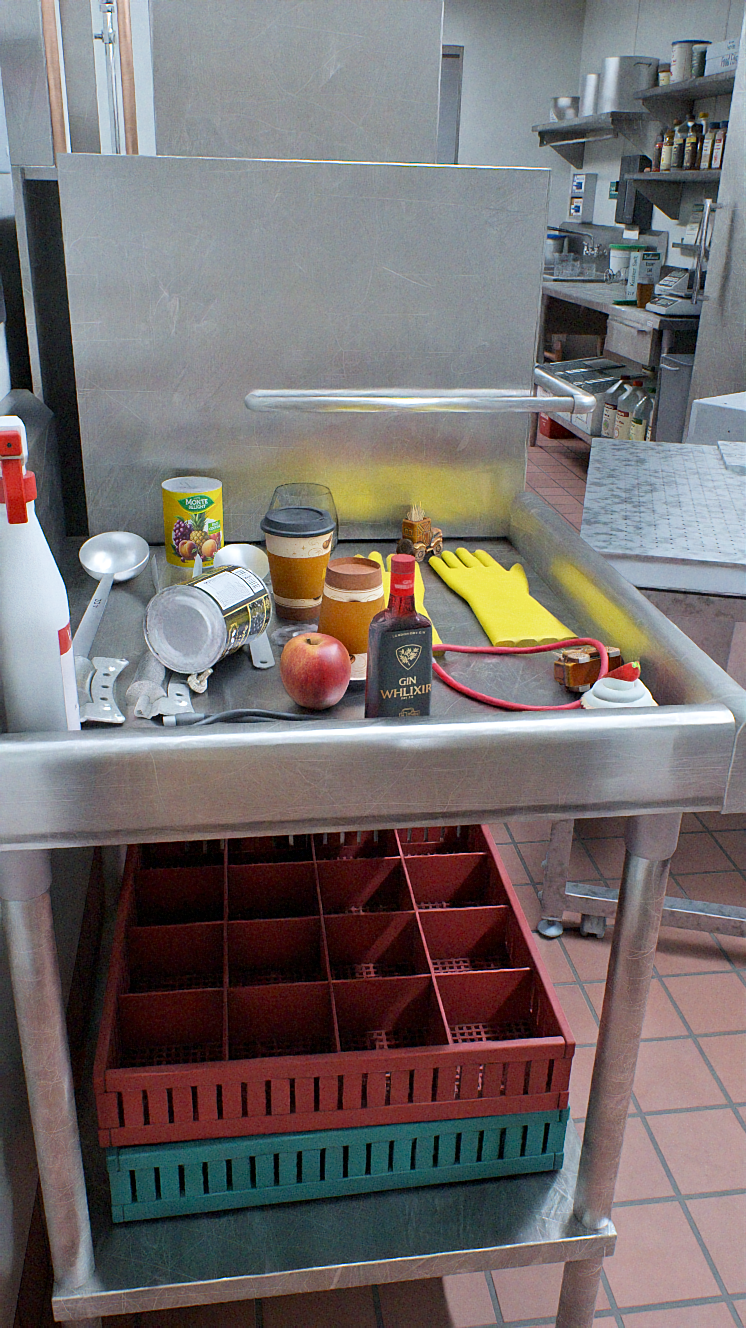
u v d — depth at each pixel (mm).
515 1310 1364
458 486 1466
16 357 1398
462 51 6935
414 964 1341
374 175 1290
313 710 997
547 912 2020
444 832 1574
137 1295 1065
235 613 1028
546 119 7152
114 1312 1070
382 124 1348
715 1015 1869
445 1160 1167
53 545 1300
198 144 1328
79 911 1796
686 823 2443
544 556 1341
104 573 1265
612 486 2101
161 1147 1099
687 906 1968
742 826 2437
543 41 6957
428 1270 1112
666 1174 1561
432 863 1444
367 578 1004
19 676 804
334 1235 1123
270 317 1340
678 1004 1892
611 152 6561
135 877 1394
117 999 1177
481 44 6913
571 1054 1121
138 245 1284
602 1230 1137
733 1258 1440
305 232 1305
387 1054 1092
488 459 1457
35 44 1188
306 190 1286
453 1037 1237
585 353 7143
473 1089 1126
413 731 818
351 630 1015
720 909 1963
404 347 1379
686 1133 1631
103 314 1310
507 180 1313
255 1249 1106
